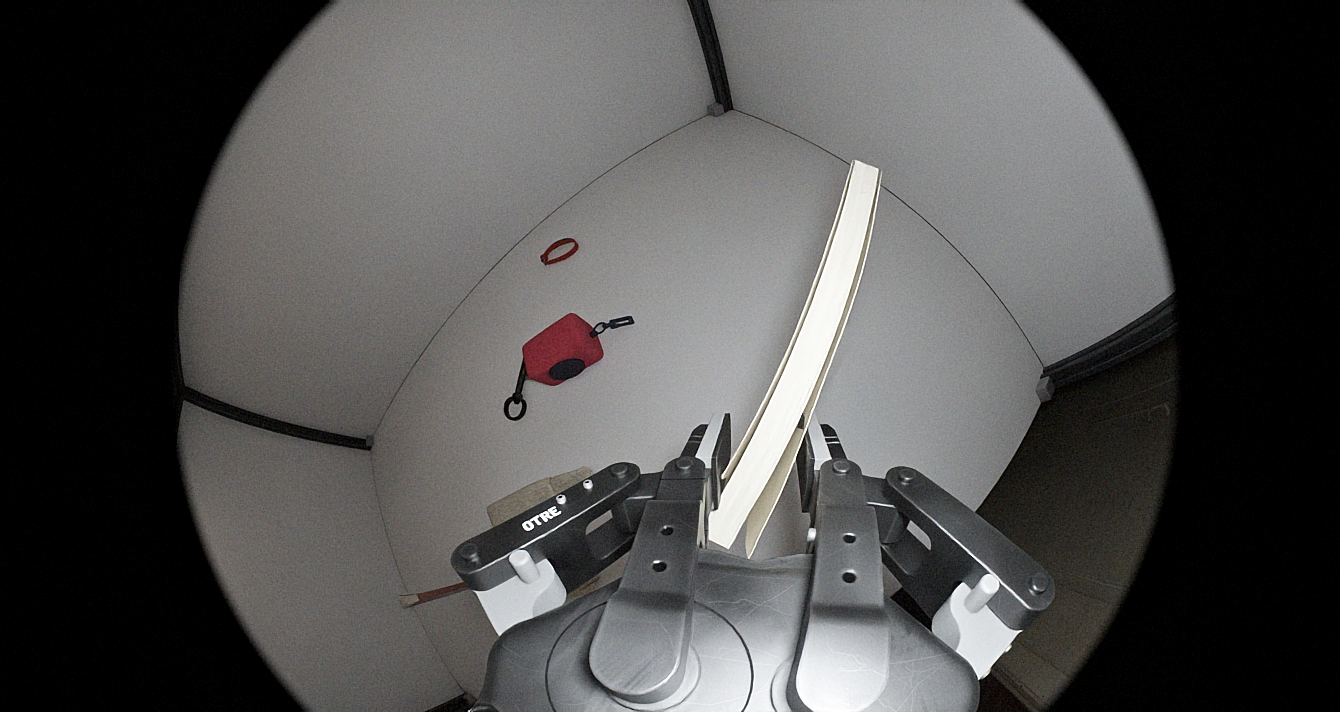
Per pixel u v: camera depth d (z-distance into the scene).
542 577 0.051
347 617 0.190
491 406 0.463
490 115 0.308
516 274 0.538
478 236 0.492
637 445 0.372
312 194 0.148
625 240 0.473
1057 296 0.144
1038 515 0.326
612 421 0.391
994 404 0.242
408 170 0.282
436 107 0.230
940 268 0.311
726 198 0.442
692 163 0.491
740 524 0.093
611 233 0.488
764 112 0.461
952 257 0.307
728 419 0.115
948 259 0.309
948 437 0.260
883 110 0.244
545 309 0.482
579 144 0.464
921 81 0.149
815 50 0.233
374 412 0.578
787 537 0.292
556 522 0.060
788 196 0.412
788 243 0.390
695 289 0.409
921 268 0.321
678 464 0.080
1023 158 0.097
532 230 0.568
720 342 0.379
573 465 0.389
